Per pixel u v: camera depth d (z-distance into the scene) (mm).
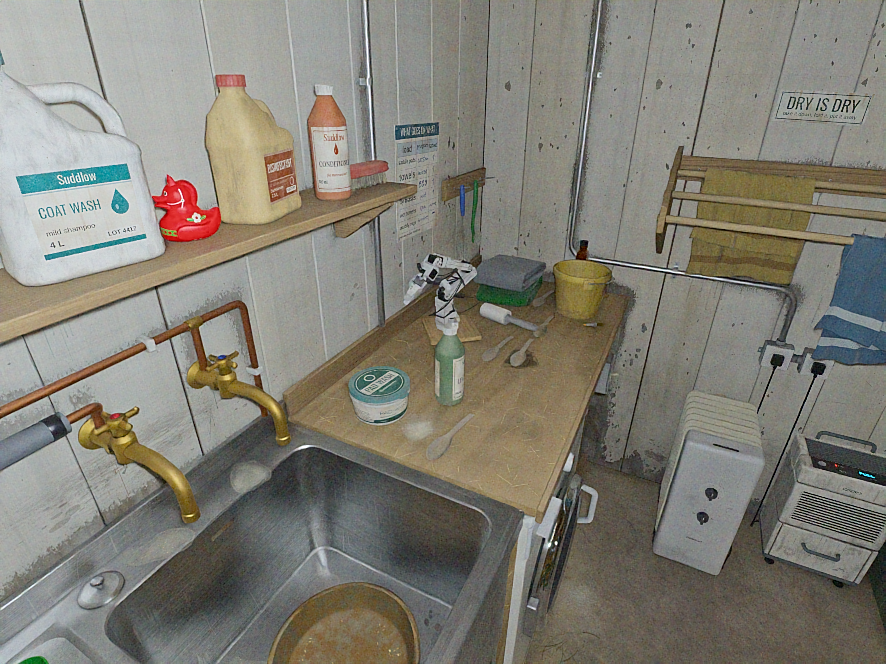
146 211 612
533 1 1643
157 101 749
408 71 1349
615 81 1628
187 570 867
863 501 1555
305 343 1199
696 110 1555
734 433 1603
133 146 580
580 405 1232
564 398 1258
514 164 1903
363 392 1130
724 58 1466
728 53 1456
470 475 1007
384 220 1402
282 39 938
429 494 981
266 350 1082
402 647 992
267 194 783
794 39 1372
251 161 746
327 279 1224
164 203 681
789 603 1675
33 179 510
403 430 1137
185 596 873
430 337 1524
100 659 675
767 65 1425
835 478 1564
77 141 532
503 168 1929
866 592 1706
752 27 1405
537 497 953
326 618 1043
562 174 1833
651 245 1788
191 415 944
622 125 1673
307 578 1144
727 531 1598
